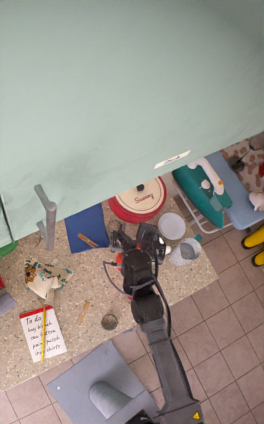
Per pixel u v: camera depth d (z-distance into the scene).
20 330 1.026
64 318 1.037
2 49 0.198
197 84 0.341
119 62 0.257
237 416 1.772
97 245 1.083
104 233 1.105
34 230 0.543
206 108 0.407
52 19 0.192
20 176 0.362
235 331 1.897
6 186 0.368
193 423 0.622
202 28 0.257
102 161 0.421
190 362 1.851
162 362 0.670
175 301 1.054
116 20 0.213
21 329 1.027
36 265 1.066
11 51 0.202
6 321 1.033
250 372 1.836
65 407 1.774
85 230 1.107
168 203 1.139
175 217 1.113
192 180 1.134
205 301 1.941
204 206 1.137
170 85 0.321
